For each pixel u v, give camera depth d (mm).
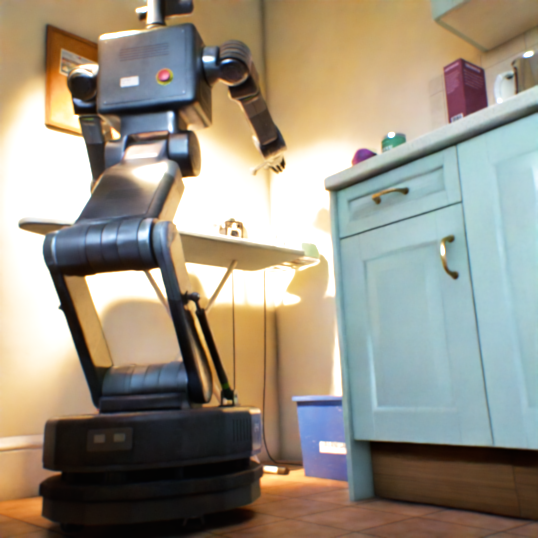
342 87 2616
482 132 1404
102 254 1282
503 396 1292
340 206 1727
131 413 1273
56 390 2067
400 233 1548
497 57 2046
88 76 1719
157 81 1599
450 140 1438
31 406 2006
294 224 2757
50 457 1332
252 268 2572
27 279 2076
